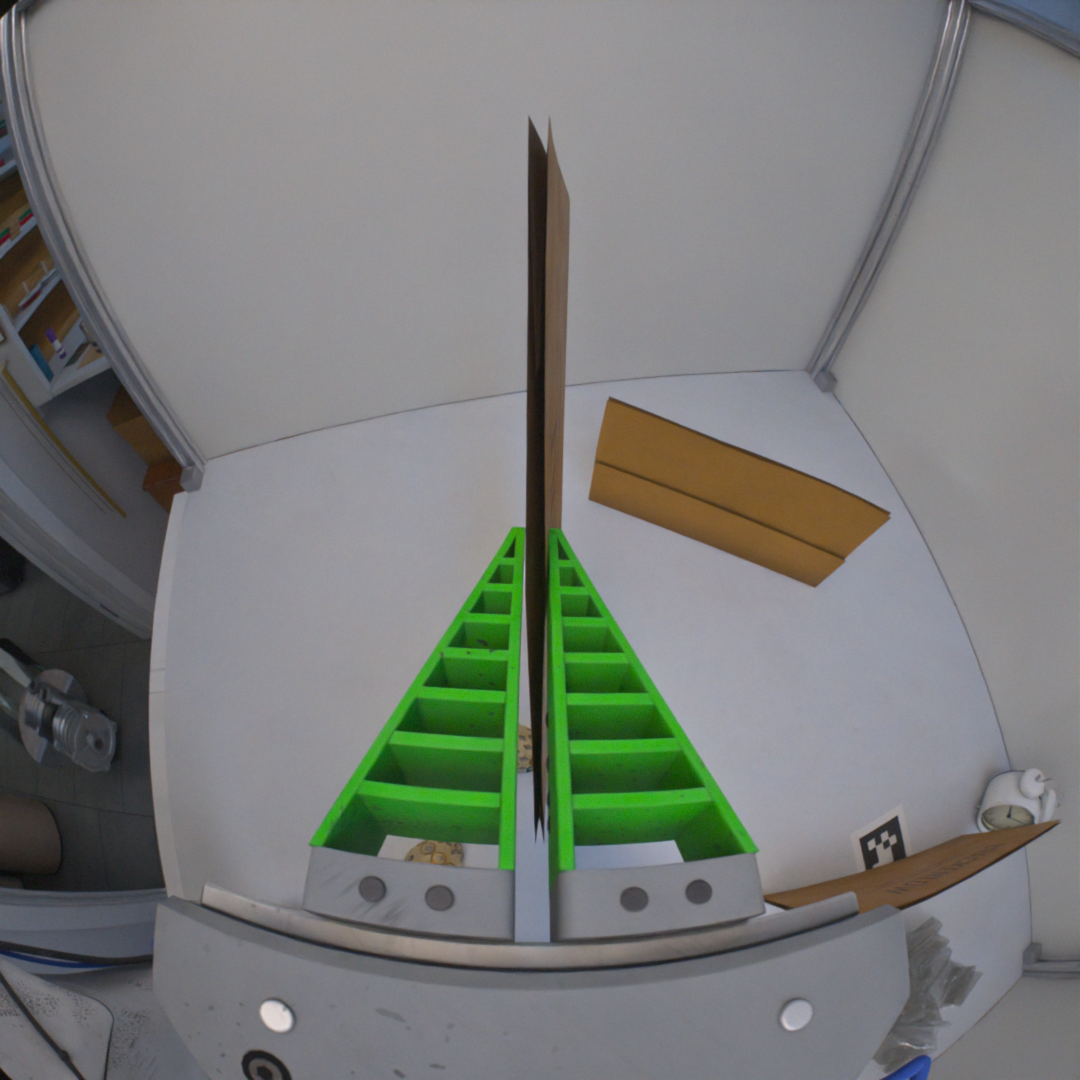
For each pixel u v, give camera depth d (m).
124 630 1.235
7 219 0.333
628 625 0.527
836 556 0.496
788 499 0.461
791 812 0.424
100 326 0.338
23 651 0.843
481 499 0.600
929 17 0.161
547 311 0.097
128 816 0.926
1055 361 0.309
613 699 0.097
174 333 0.425
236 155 0.284
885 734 0.464
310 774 0.423
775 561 0.549
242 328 0.464
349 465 0.618
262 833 0.383
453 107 0.322
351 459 0.624
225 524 0.563
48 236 0.209
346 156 0.336
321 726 0.450
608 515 0.597
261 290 0.432
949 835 0.388
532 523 0.132
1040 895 0.285
